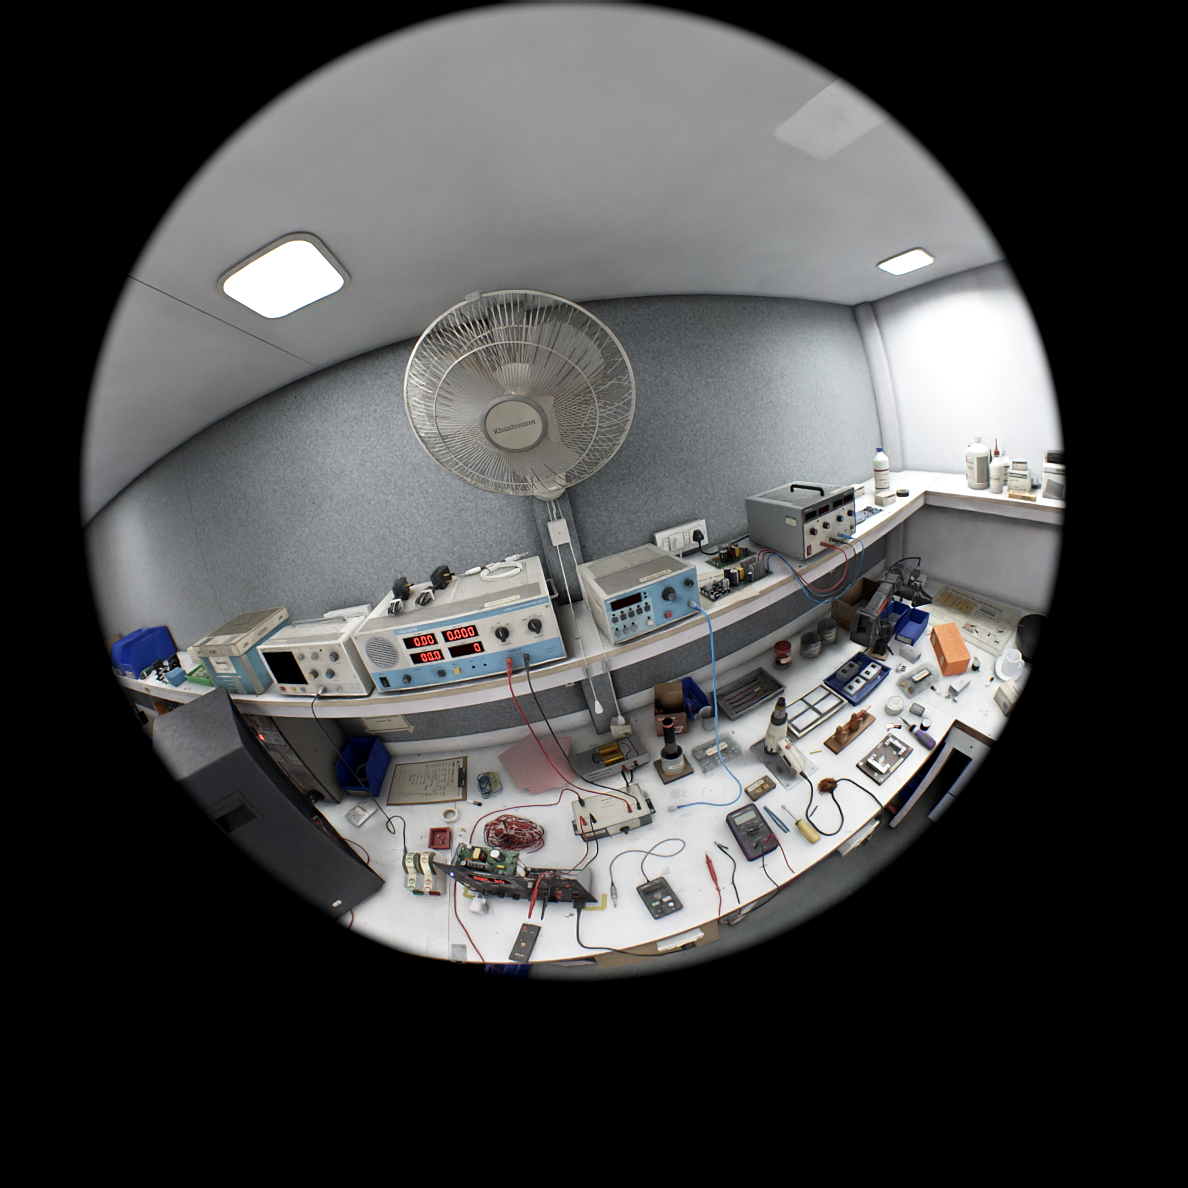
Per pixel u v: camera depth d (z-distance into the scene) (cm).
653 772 81.3
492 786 84.9
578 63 17.0
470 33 9.8
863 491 111.9
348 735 96.3
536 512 94.6
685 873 42.3
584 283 86.2
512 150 32.3
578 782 83.4
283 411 85.3
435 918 30.4
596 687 102.5
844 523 80.2
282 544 88.4
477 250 58.1
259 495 85.5
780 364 113.9
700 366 107.9
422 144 26.0
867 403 125.6
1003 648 41.5
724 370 109.6
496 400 55.9
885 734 54.7
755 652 122.4
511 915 34.8
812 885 42.1
